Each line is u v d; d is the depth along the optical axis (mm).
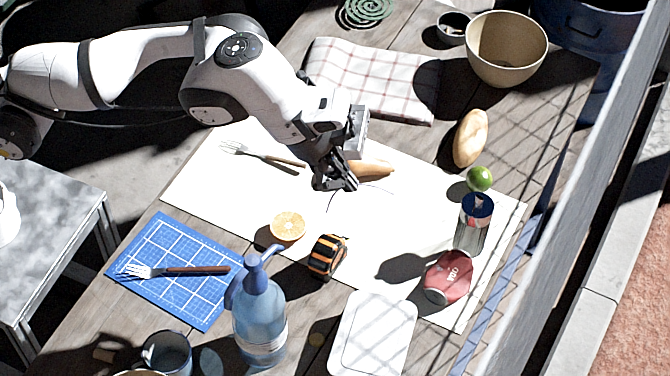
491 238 1921
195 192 1972
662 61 3191
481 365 567
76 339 1777
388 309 1752
